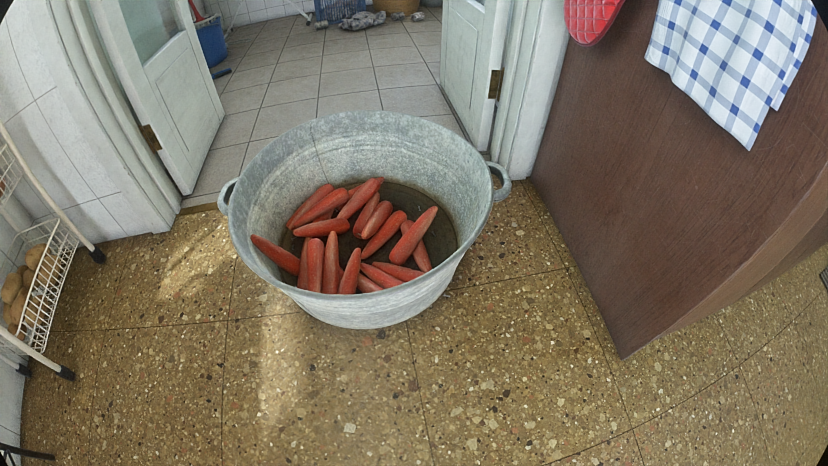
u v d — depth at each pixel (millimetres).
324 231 744
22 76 350
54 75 394
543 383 590
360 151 869
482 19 757
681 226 426
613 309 628
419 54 1541
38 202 614
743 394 507
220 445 505
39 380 504
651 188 483
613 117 544
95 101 507
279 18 2191
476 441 529
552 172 815
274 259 668
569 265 761
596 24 420
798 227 287
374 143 853
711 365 570
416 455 516
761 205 274
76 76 433
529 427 539
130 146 656
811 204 235
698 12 239
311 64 1501
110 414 503
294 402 571
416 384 599
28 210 615
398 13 1910
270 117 1188
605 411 543
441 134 755
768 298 659
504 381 598
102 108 535
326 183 893
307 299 539
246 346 638
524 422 546
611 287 631
